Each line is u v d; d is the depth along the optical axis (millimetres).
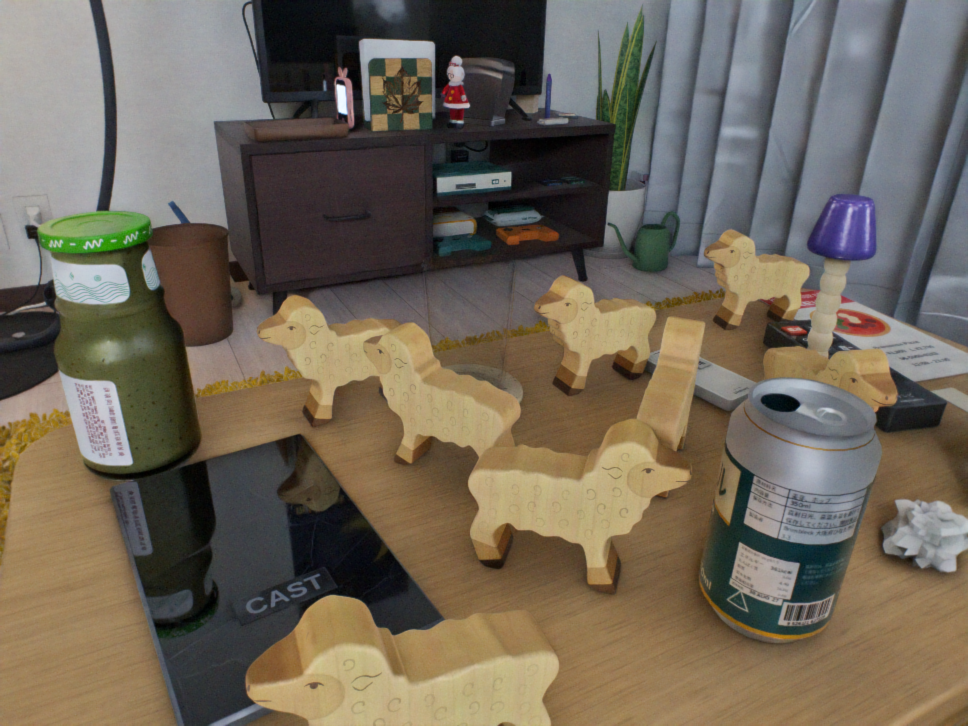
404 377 459
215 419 539
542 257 2180
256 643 340
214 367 1472
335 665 233
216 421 537
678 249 2180
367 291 1886
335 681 236
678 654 350
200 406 556
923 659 351
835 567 331
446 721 264
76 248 402
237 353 1533
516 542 422
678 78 2101
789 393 346
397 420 544
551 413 558
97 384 431
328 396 528
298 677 232
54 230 414
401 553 411
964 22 1421
